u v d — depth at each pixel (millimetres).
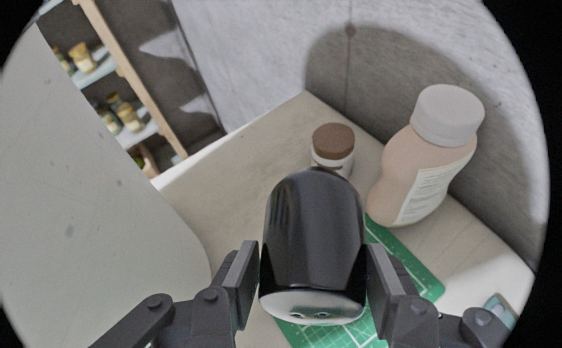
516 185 238
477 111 171
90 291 125
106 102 1285
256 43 597
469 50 212
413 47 266
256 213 365
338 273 94
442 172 208
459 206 310
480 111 170
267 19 493
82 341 122
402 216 267
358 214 119
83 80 869
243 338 277
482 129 246
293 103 485
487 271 260
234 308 89
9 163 84
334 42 373
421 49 259
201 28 893
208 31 846
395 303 80
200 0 739
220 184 408
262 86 719
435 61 252
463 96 182
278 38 502
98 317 132
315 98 481
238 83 892
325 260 96
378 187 268
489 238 279
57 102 117
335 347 253
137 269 166
